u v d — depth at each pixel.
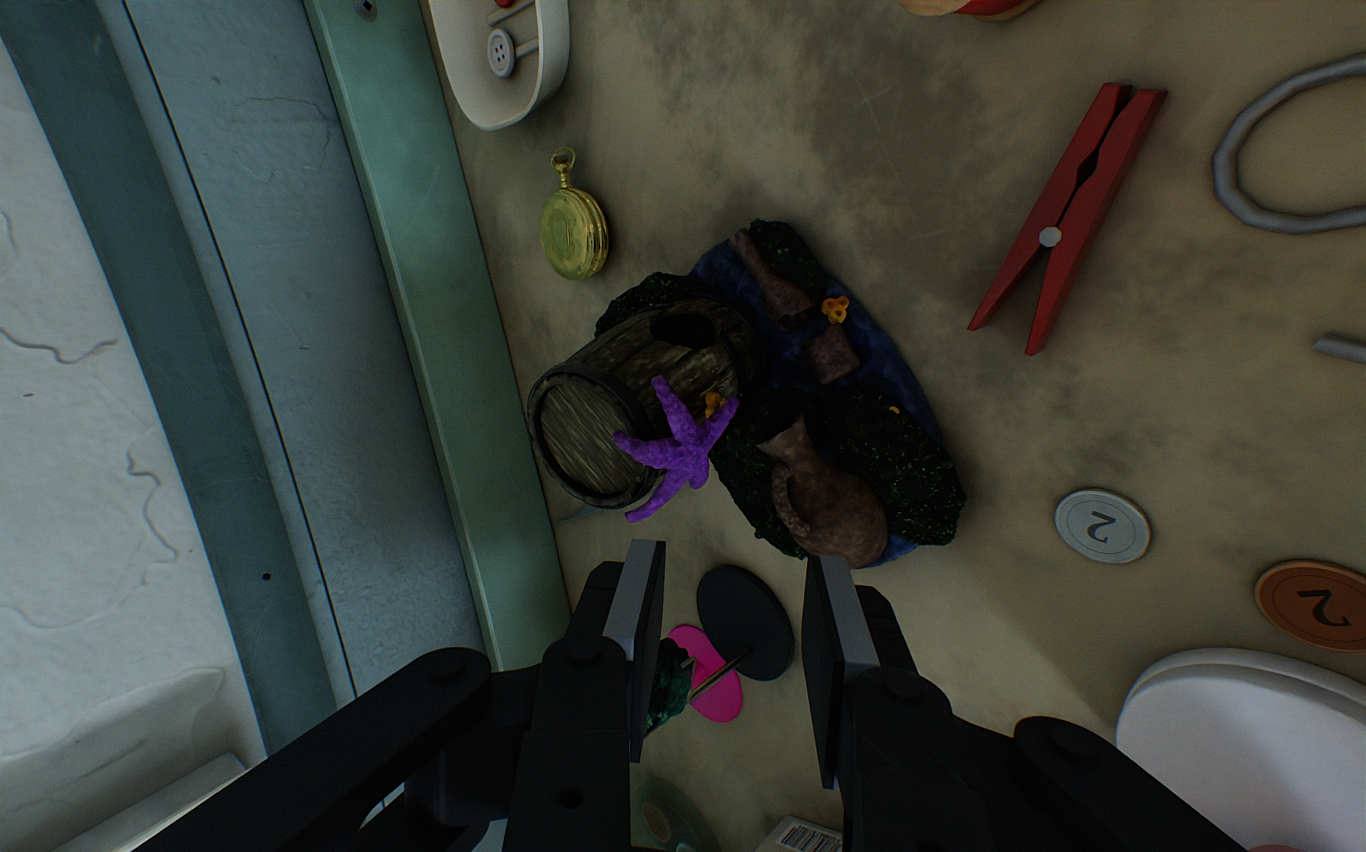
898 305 0.270
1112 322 0.225
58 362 0.342
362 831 0.102
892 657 0.119
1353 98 0.184
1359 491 0.200
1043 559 0.259
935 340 0.264
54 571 0.341
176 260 0.363
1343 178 0.187
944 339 0.261
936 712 0.099
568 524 0.477
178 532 0.369
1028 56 0.223
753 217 0.305
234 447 0.377
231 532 0.377
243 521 0.380
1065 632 0.261
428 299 0.434
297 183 0.405
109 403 0.352
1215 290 0.207
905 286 0.266
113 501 0.353
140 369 0.360
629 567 0.134
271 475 0.395
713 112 0.306
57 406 0.341
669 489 0.237
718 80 0.300
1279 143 0.192
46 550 0.340
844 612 0.123
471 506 0.451
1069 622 0.259
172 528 0.367
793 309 0.274
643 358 0.247
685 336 0.312
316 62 0.413
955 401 0.264
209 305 0.373
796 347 0.293
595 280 0.390
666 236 0.344
